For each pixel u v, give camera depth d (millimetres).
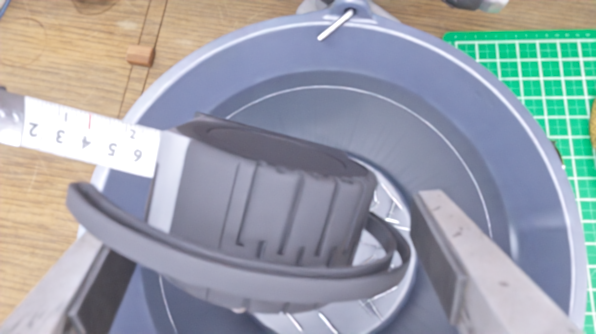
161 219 109
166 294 310
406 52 279
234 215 97
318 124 411
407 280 453
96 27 540
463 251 88
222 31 532
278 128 402
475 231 93
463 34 513
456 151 317
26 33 543
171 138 105
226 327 381
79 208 90
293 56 296
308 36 283
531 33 509
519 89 495
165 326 289
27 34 542
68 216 490
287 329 448
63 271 90
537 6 521
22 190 499
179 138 104
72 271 89
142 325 268
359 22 273
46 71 530
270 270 84
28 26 545
